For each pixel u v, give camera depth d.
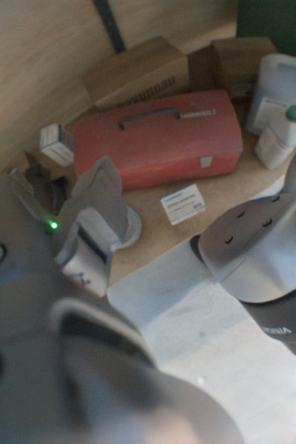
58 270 0.060
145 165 0.502
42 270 0.053
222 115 0.458
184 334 0.757
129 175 0.548
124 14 0.516
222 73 0.569
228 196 0.603
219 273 0.150
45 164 0.747
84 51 0.586
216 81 0.662
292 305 0.103
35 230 0.066
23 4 0.324
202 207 0.558
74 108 0.799
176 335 0.762
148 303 0.803
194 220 0.610
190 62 0.713
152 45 0.530
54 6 0.383
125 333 0.051
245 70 0.513
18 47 0.441
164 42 0.524
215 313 0.751
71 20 0.455
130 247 0.631
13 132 0.715
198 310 0.765
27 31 0.411
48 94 0.667
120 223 0.104
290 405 0.607
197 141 0.467
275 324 0.116
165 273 0.811
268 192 0.787
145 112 0.451
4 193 0.071
